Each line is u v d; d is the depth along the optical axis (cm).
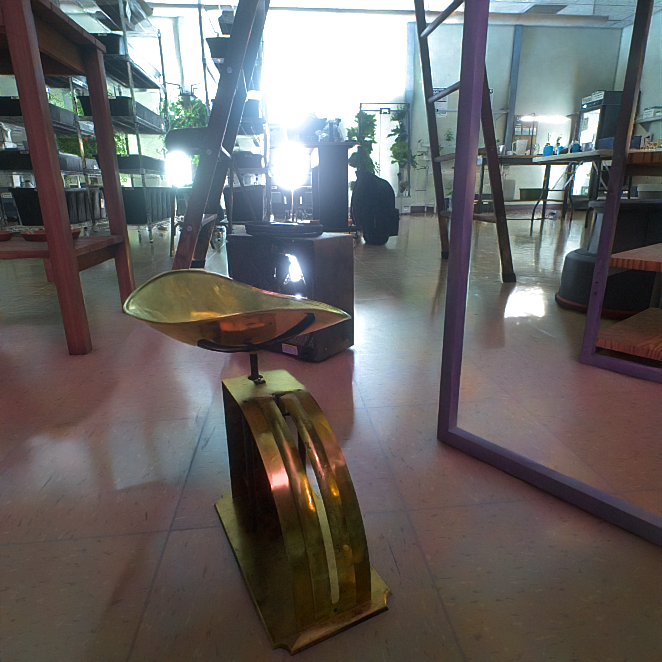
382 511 61.4
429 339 130.9
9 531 58.5
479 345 125.5
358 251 316.6
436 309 163.2
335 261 112.1
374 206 339.1
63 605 48.0
